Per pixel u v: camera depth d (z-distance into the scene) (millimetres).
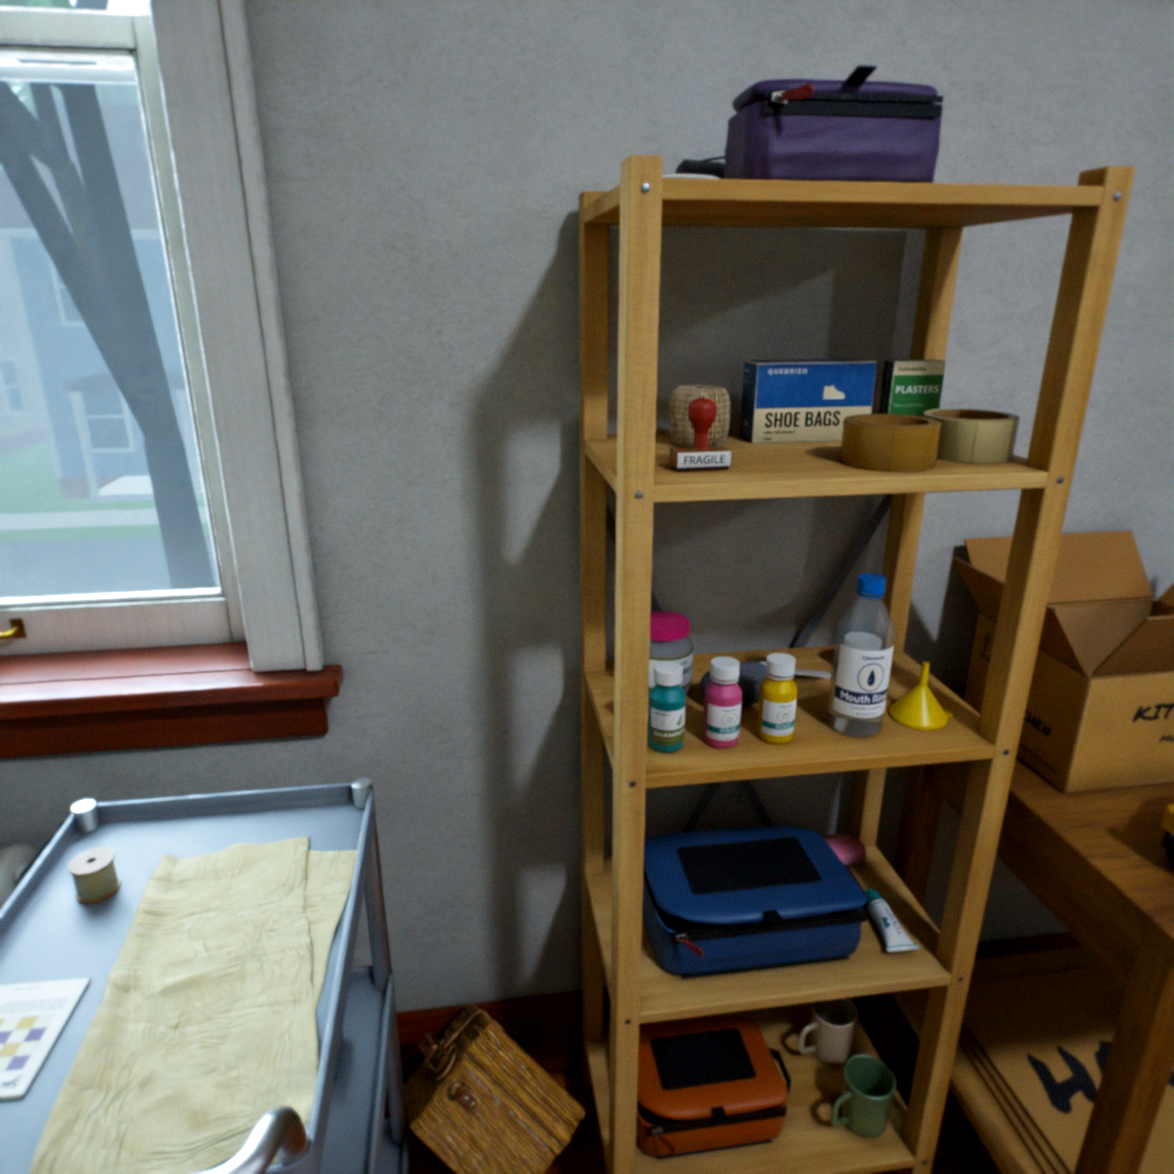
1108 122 1107
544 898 1406
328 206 1004
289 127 970
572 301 1083
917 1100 1232
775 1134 1270
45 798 1210
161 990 759
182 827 998
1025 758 1149
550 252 1059
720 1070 1289
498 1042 1183
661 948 1120
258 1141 539
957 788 1258
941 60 1050
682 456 881
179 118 935
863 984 1111
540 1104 1168
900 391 1062
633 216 738
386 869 1339
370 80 966
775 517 1230
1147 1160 1162
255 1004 748
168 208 1070
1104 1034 1359
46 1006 745
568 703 1285
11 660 1214
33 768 1192
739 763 967
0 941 820
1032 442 909
